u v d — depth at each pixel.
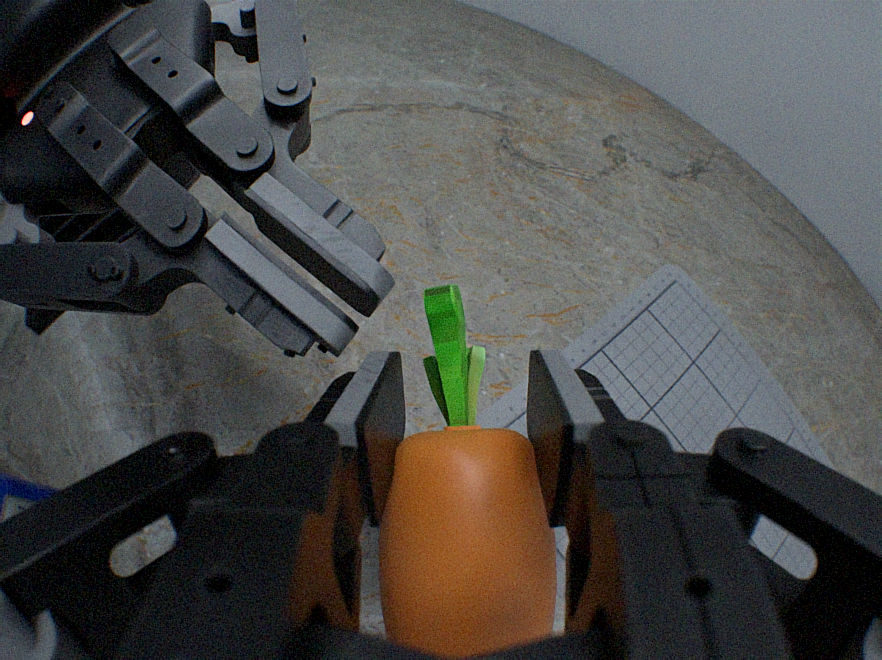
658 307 0.255
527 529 0.072
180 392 0.234
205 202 0.309
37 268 0.057
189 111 0.069
